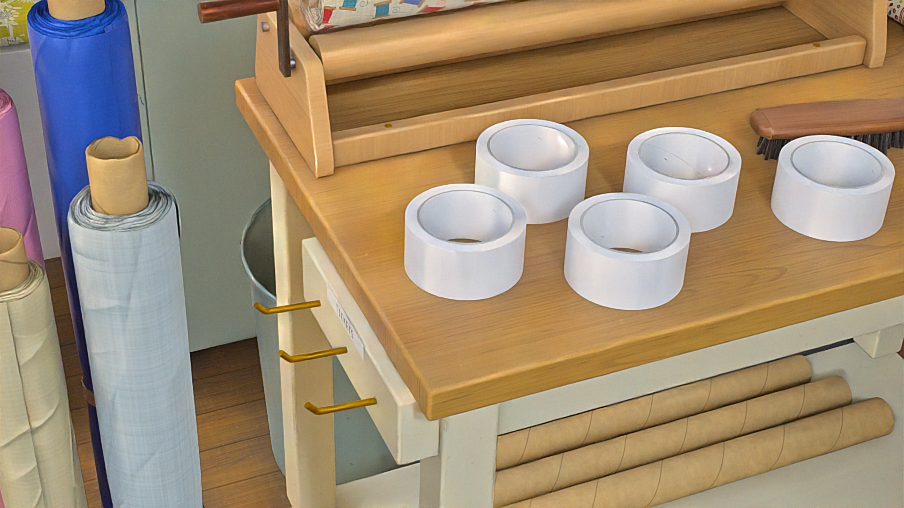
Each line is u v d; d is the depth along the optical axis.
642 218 1.191
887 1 1.586
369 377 1.150
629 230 1.201
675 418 1.873
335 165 1.300
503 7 1.334
